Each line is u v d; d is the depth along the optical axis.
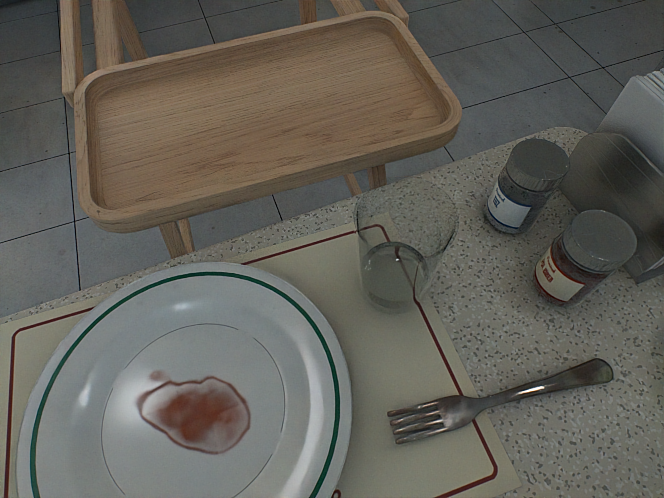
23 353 0.365
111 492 0.305
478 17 1.850
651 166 0.337
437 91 0.490
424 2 1.915
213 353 0.355
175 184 0.442
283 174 0.425
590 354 0.355
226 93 0.511
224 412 0.331
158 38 1.822
